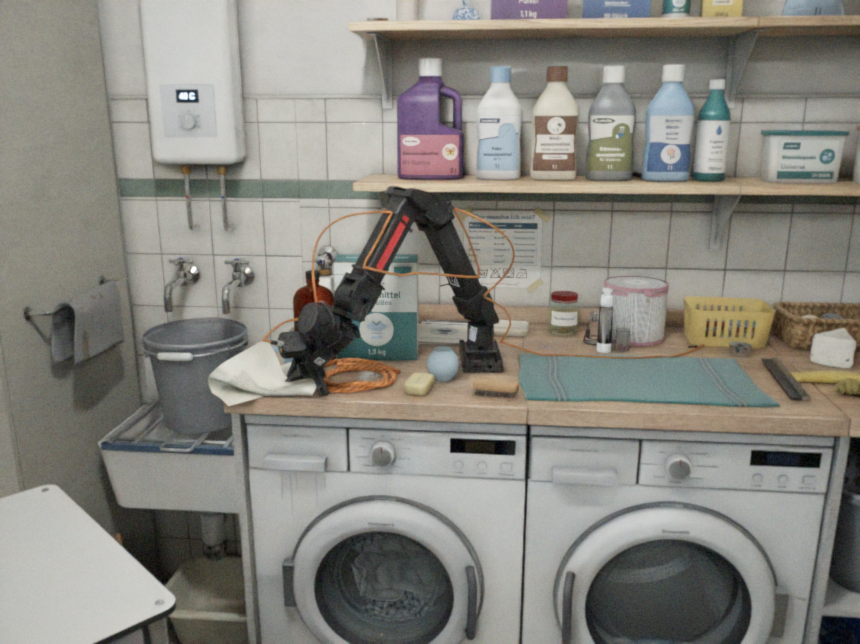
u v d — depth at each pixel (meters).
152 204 2.171
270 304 2.217
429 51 1.992
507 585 1.695
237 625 2.135
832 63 1.905
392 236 1.540
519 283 2.127
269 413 1.592
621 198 2.038
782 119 1.946
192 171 2.134
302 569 1.684
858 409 1.520
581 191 1.798
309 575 1.686
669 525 1.569
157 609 0.955
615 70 1.813
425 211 1.563
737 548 1.568
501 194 2.067
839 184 1.790
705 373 1.716
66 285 1.929
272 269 2.188
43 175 1.822
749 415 1.493
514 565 1.679
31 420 1.800
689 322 1.934
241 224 2.161
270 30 2.017
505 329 2.059
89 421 2.054
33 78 1.774
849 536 1.638
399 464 1.634
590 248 2.082
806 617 1.661
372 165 2.080
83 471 2.031
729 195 1.913
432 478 1.642
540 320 2.132
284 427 1.639
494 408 1.540
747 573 1.580
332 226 2.137
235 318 2.240
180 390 1.987
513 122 1.861
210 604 2.377
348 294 1.513
